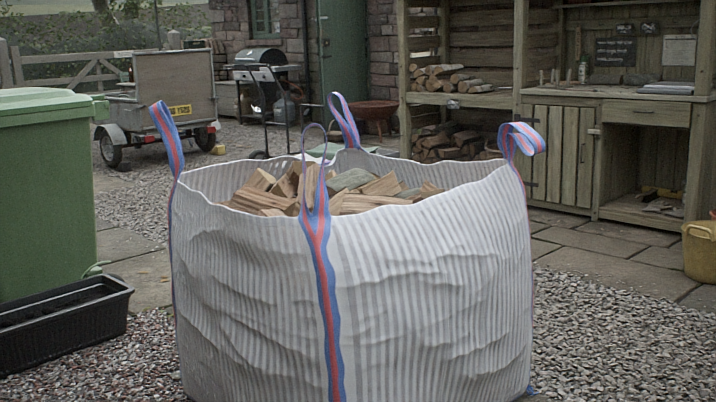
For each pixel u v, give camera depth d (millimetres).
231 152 7738
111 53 10002
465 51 5765
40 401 2583
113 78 10102
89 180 3239
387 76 8693
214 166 2525
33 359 2837
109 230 4820
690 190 4026
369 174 2374
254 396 2069
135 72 6589
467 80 5209
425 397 1994
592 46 4896
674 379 2558
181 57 6910
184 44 10603
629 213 4346
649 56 4615
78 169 3188
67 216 3192
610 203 4562
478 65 5652
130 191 6007
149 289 3672
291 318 1882
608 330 2960
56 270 3204
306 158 5861
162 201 5636
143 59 6635
